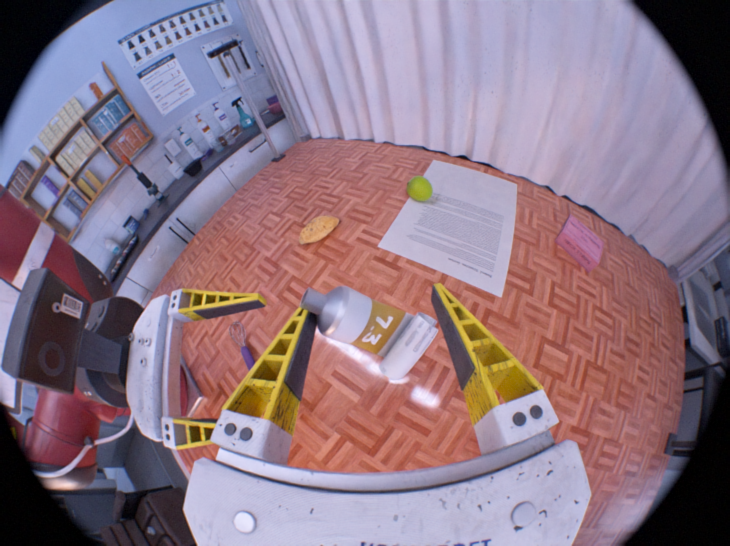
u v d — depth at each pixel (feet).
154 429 0.190
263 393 0.197
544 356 0.838
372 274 1.402
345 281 1.418
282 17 1.164
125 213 2.514
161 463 2.377
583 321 0.830
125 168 2.156
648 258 0.716
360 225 1.663
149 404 0.213
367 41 1.276
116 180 2.061
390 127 2.150
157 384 0.253
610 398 0.484
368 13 0.957
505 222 1.379
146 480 1.877
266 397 0.203
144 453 2.475
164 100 2.151
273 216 2.013
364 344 0.348
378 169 2.053
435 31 0.916
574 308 0.898
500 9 0.456
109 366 0.198
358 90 1.910
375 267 1.425
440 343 1.069
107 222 2.166
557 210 1.313
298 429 0.950
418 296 1.248
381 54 1.338
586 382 0.635
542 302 1.002
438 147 2.032
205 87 2.752
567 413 0.599
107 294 0.577
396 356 0.324
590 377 0.636
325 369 1.128
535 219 1.326
